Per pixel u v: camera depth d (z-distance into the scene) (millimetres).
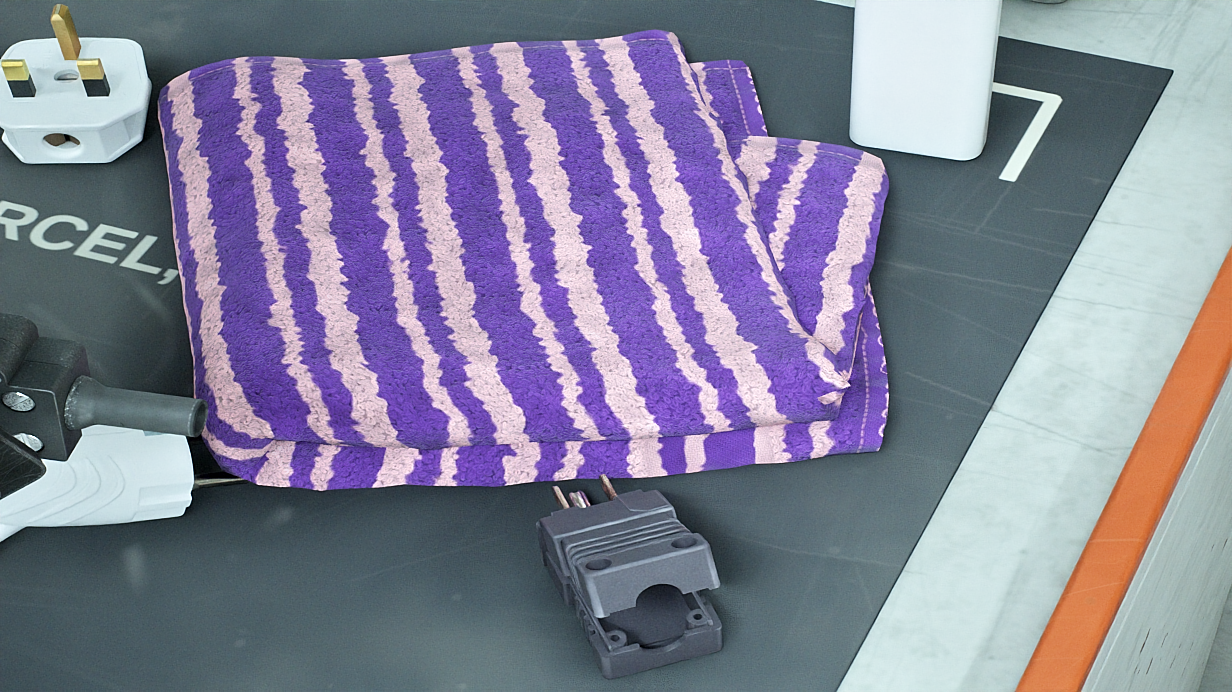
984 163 802
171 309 769
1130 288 764
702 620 660
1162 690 1031
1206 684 1372
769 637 675
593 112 792
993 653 671
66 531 709
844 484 712
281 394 689
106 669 675
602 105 798
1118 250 776
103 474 677
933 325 754
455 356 705
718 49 846
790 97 828
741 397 695
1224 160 802
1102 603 665
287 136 778
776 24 854
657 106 798
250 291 722
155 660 677
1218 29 847
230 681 671
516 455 709
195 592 693
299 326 709
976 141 794
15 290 777
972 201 790
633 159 773
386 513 710
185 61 851
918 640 675
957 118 784
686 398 695
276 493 716
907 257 774
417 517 708
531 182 759
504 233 745
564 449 709
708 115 795
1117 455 718
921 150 801
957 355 745
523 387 696
